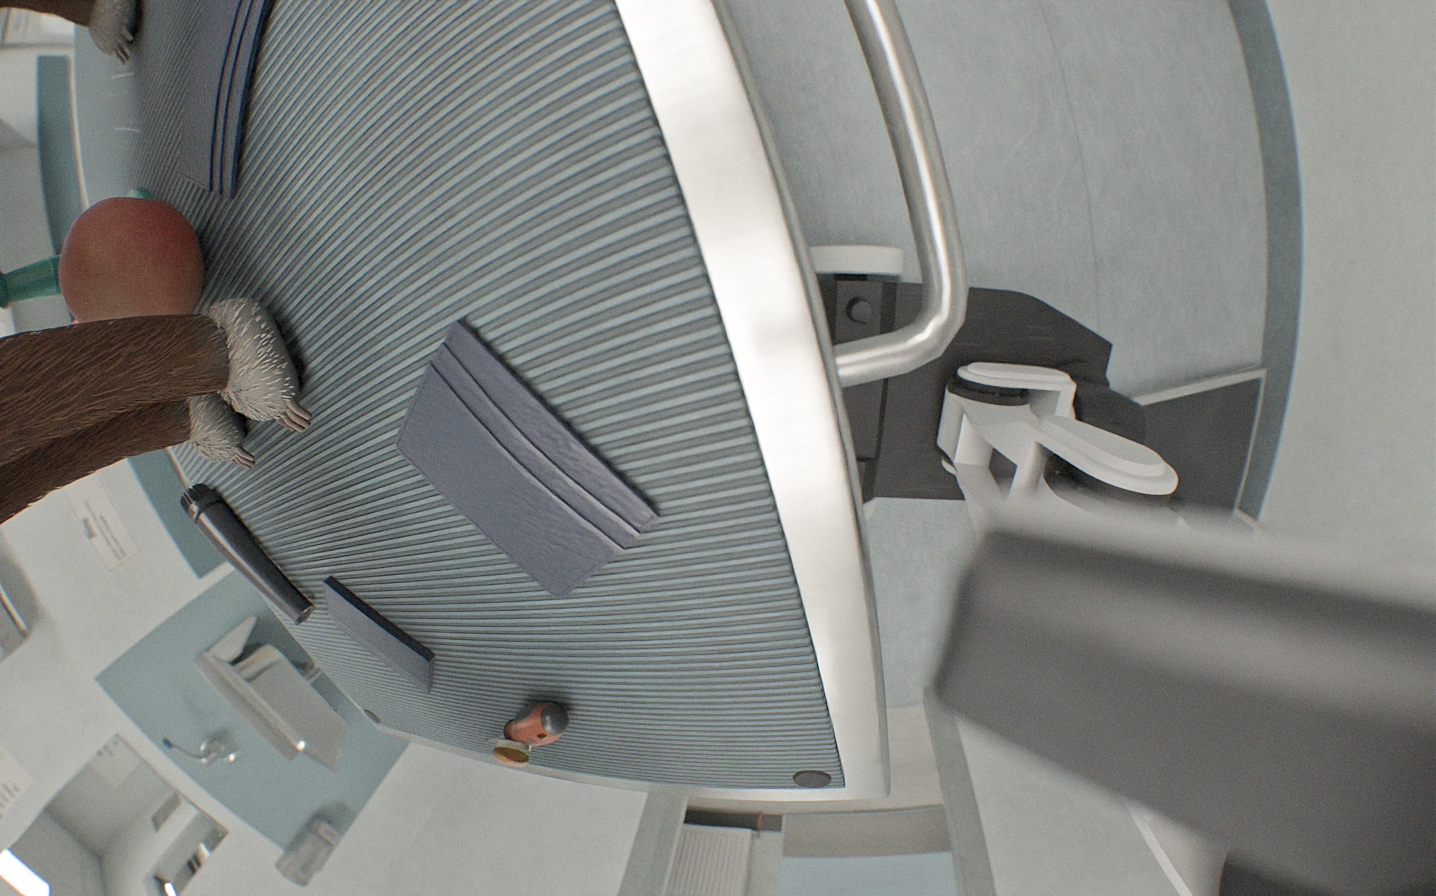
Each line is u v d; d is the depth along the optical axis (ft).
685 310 0.383
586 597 0.590
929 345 0.415
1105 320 2.390
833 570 0.498
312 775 3.202
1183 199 1.817
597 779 0.964
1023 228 2.294
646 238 0.359
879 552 3.679
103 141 0.372
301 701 2.747
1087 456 1.004
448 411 0.460
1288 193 1.289
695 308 0.380
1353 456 1.239
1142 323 2.308
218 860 1.860
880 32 0.285
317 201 0.390
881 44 0.292
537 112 0.318
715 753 0.738
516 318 0.418
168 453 2.617
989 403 1.861
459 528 0.585
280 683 2.618
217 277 0.478
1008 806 2.825
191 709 2.287
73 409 0.210
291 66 0.304
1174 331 2.245
